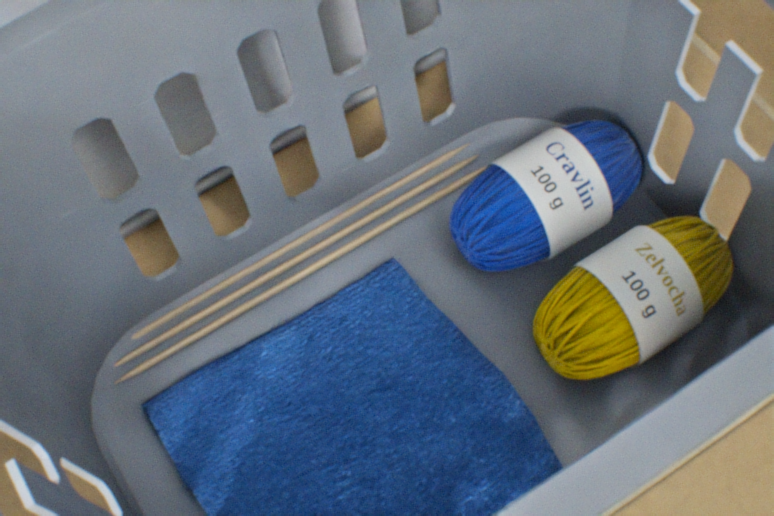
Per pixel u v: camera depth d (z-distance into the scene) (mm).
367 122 545
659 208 494
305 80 445
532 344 473
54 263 436
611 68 476
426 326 474
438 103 547
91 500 460
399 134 499
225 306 497
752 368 282
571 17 472
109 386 480
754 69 394
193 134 503
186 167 443
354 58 526
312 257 505
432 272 495
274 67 499
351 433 454
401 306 481
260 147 458
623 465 273
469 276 492
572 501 270
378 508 436
